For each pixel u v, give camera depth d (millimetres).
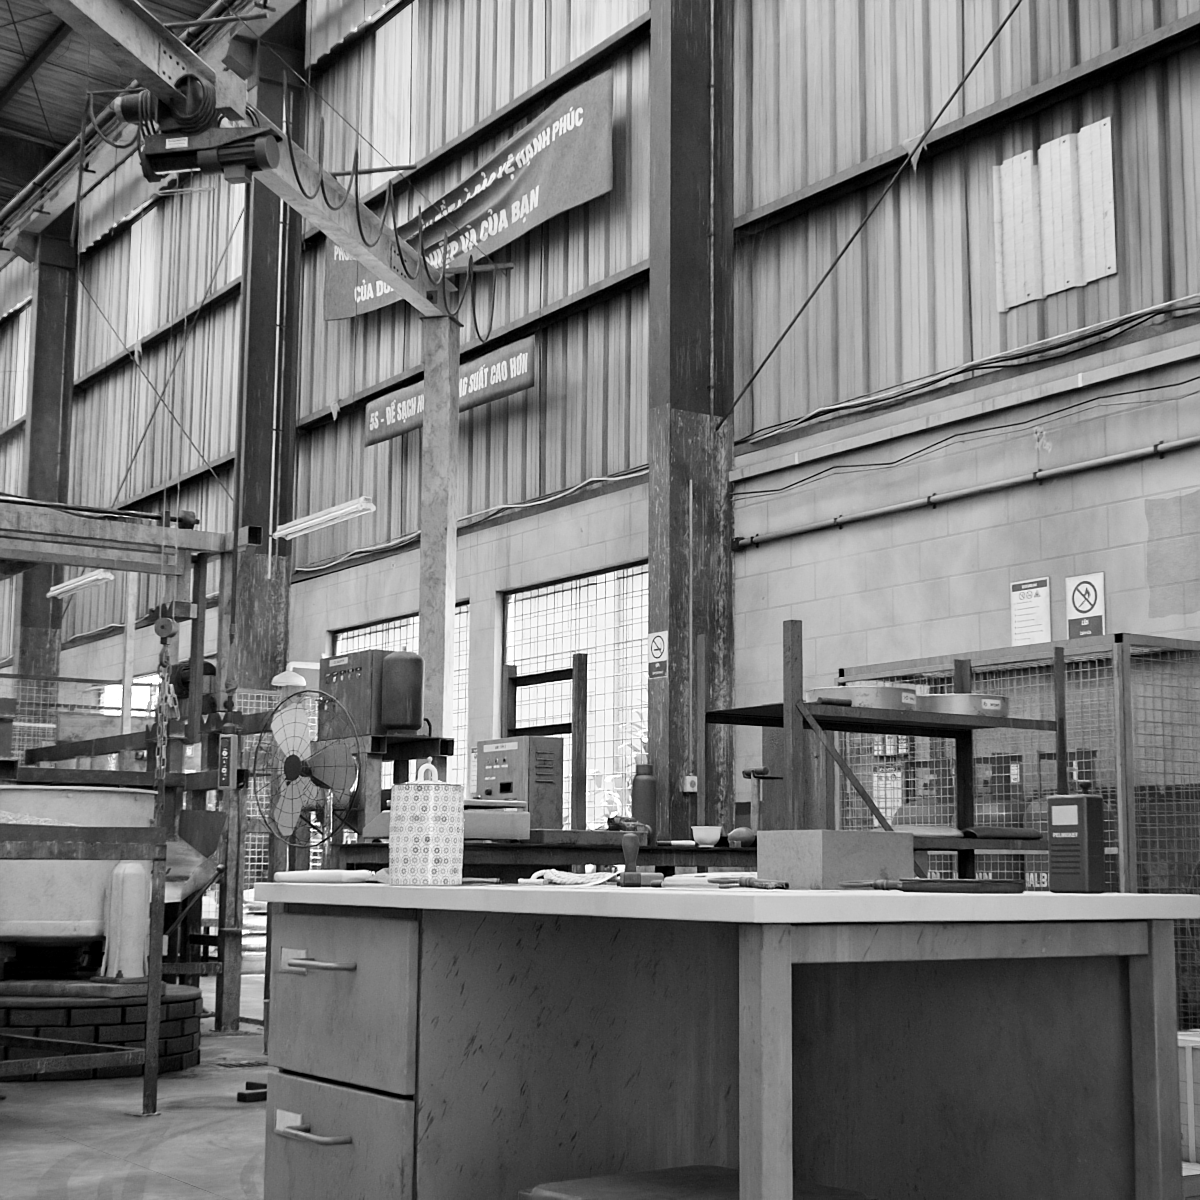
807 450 10102
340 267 15186
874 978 2345
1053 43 9102
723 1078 2470
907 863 2295
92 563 9902
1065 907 1886
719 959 2488
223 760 8490
